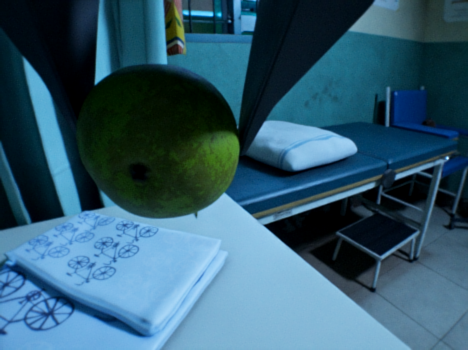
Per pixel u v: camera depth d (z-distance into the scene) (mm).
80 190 368
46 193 376
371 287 1241
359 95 1698
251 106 93
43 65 74
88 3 90
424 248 1523
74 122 94
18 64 309
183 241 243
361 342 159
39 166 361
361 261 1460
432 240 1590
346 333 166
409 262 1417
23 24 64
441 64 1795
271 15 82
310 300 195
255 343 164
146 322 161
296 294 201
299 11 64
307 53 73
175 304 177
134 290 189
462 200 1844
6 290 193
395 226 1403
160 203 83
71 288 191
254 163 977
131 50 338
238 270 230
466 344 911
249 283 215
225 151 86
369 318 176
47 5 67
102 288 191
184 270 207
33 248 230
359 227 1414
